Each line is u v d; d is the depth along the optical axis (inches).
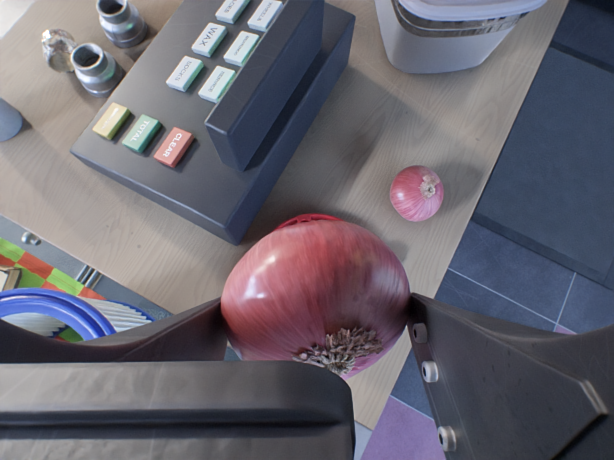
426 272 18.37
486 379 3.24
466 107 20.62
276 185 19.44
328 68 17.94
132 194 19.27
